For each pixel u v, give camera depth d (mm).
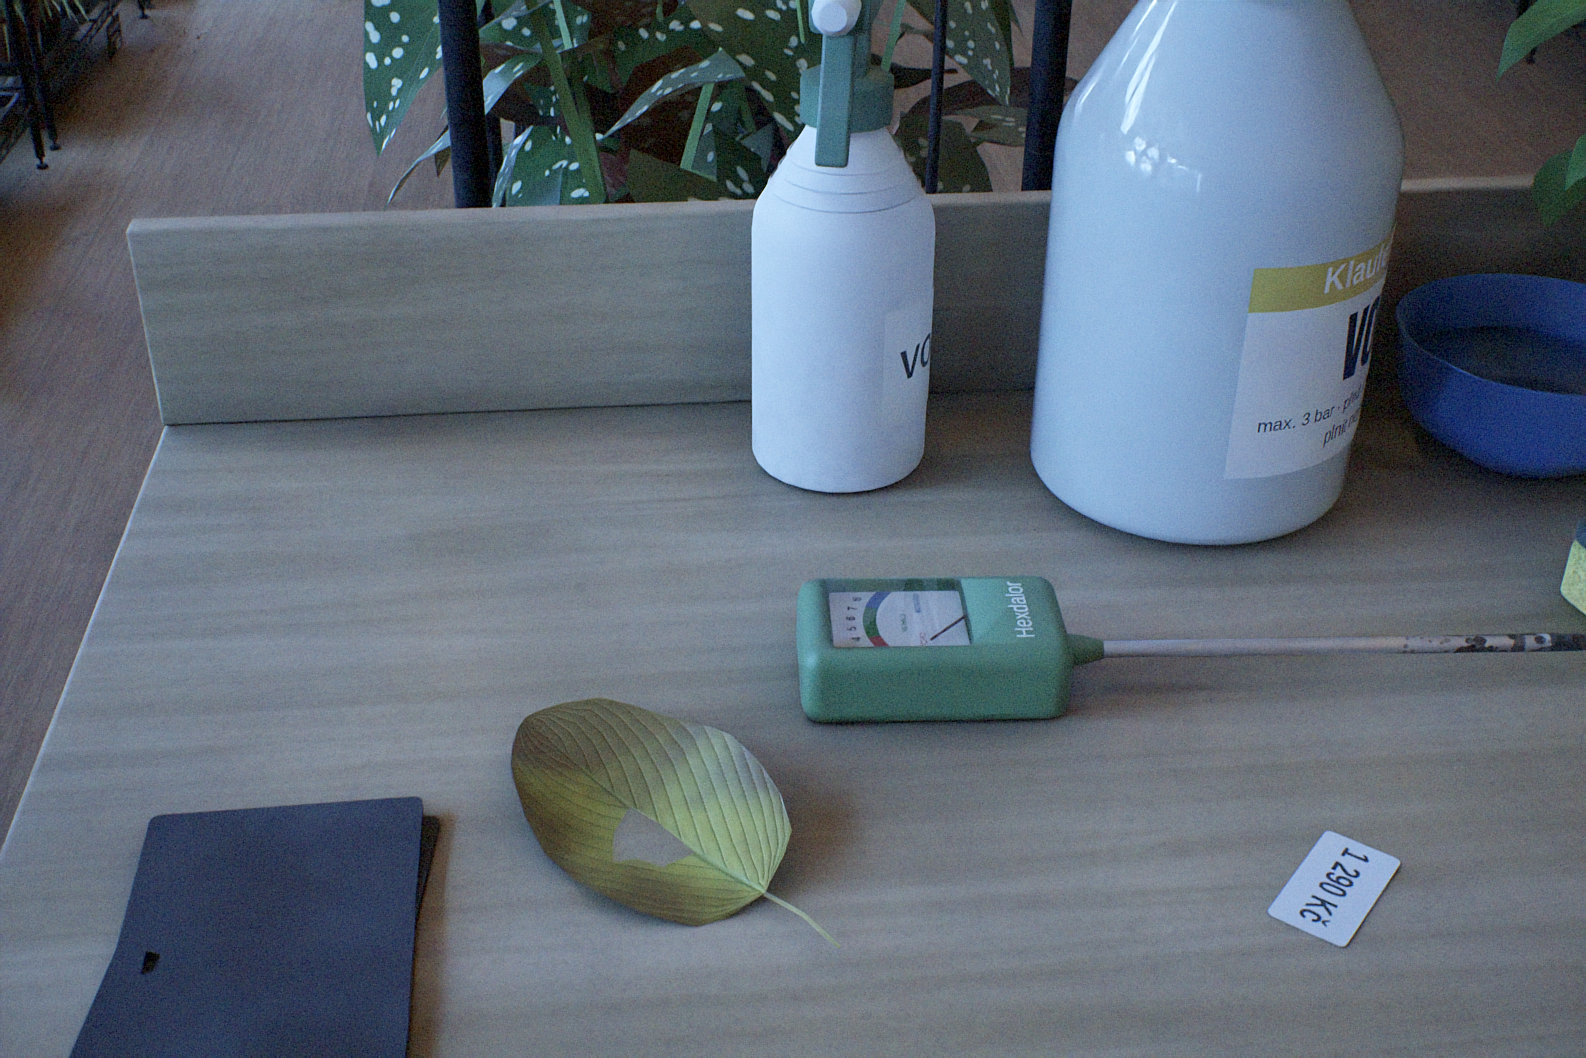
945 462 768
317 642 652
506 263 767
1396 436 792
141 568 692
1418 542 717
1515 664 648
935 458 771
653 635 658
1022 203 779
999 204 778
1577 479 761
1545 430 720
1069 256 685
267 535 713
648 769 586
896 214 692
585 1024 499
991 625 612
